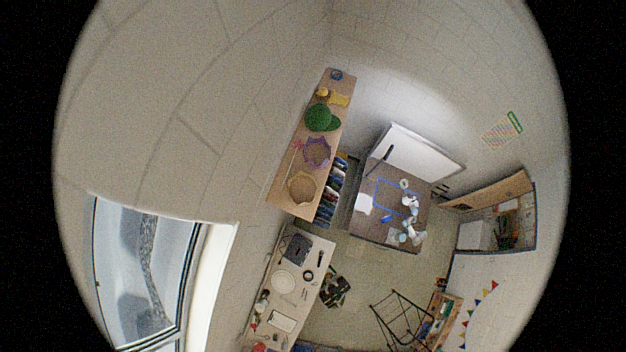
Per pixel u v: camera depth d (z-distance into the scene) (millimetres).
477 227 1519
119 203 100
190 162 277
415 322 1521
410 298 1764
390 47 863
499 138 704
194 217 321
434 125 1241
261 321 1142
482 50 372
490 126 731
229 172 447
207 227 545
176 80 176
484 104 654
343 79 1164
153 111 151
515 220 1320
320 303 1887
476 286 910
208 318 388
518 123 393
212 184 377
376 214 1620
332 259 2155
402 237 1310
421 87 1001
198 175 313
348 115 1785
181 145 240
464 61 557
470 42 412
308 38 649
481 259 1098
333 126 975
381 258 2112
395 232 1474
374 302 1831
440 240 2096
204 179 339
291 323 1146
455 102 880
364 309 1798
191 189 297
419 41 691
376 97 1364
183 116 225
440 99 968
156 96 147
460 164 1072
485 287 704
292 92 733
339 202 2471
